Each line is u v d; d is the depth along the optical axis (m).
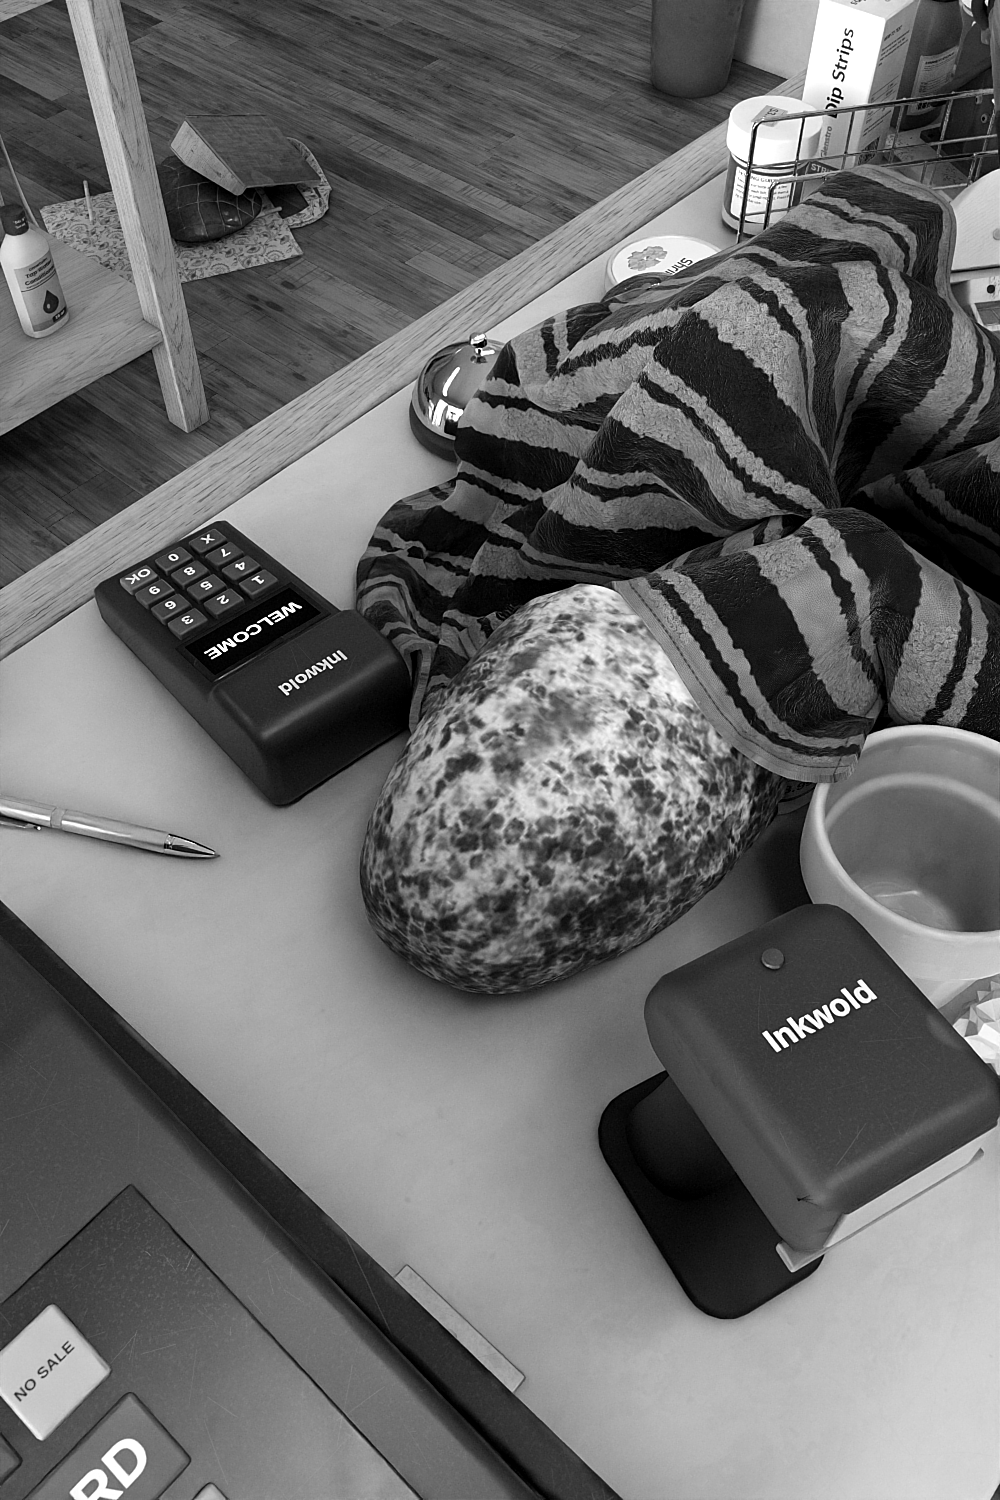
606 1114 0.533
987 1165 0.525
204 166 2.460
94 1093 0.348
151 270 1.962
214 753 0.655
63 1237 0.330
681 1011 0.376
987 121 0.933
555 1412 0.472
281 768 0.601
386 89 2.919
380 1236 0.510
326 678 0.608
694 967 0.389
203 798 0.638
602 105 2.869
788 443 0.564
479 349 0.766
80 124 2.834
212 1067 0.553
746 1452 0.464
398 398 0.825
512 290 0.894
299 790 0.622
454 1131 0.535
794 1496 0.455
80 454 2.171
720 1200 0.512
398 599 0.675
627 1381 0.478
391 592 0.673
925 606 0.519
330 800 0.637
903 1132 0.346
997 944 0.480
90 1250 0.329
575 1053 0.556
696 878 0.535
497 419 0.721
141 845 0.614
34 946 0.464
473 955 0.516
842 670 0.543
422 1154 0.530
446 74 2.960
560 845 0.503
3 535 2.054
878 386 0.628
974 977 0.500
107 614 0.684
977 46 0.931
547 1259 0.504
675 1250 0.500
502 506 0.738
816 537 0.521
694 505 0.614
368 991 0.574
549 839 0.502
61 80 2.955
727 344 0.556
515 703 0.521
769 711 0.533
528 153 2.747
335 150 2.760
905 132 1.000
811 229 0.605
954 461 0.644
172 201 2.494
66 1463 0.302
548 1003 0.570
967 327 0.596
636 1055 0.555
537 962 0.522
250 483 0.777
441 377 0.769
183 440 2.191
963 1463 0.461
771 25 2.883
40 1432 0.304
